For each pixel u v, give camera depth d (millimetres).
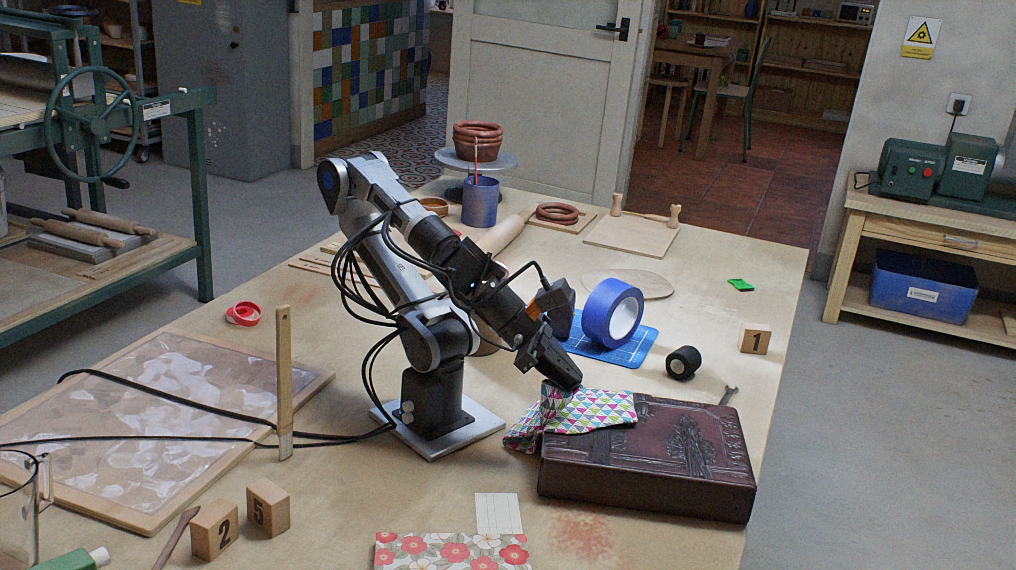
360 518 1062
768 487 2508
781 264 1998
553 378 1156
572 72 3998
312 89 4815
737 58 7193
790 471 2592
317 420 1249
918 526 2401
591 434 1164
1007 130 3523
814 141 6743
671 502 1106
